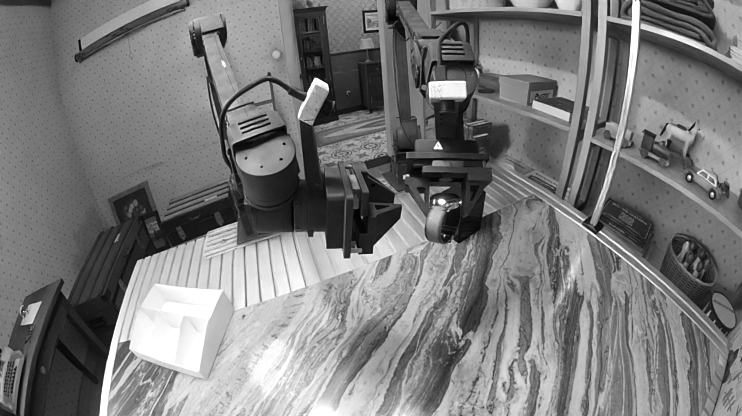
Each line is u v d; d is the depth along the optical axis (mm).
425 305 550
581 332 430
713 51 249
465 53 285
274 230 282
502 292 552
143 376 383
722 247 494
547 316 481
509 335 464
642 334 375
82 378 770
